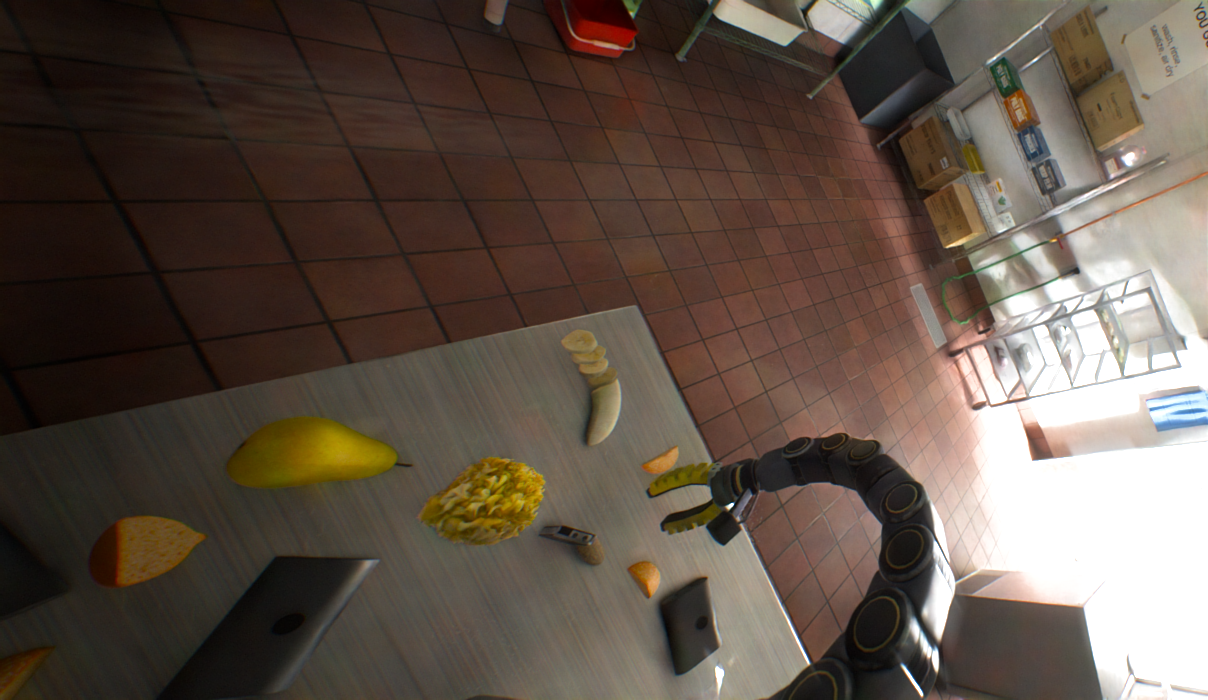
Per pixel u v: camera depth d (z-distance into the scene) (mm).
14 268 708
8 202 720
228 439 374
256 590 349
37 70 775
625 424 619
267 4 1020
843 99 3055
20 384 684
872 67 2940
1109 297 3026
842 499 1923
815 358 2061
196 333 817
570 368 587
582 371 582
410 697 406
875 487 407
